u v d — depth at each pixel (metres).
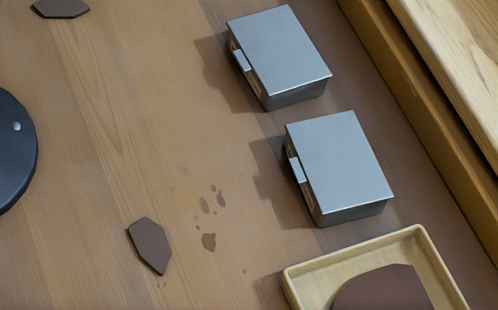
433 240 0.702
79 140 0.719
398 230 0.679
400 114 0.768
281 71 0.745
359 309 0.652
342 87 0.778
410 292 0.664
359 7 0.791
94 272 0.657
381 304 0.656
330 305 0.658
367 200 0.683
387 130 0.757
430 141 0.736
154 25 0.794
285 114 0.755
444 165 0.725
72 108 0.736
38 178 0.696
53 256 0.661
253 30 0.766
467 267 0.692
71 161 0.708
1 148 0.688
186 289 0.657
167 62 0.773
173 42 0.786
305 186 0.699
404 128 0.760
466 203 0.708
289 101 0.753
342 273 0.674
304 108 0.761
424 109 0.731
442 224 0.711
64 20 0.787
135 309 0.645
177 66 0.772
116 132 0.727
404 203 0.719
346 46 0.804
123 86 0.754
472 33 0.731
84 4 0.794
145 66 0.768
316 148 0.705
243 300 0.657
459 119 0.721
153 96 0.751
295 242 0.689
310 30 0.811
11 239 0.665
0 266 0.652
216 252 0.677
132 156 0.716
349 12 0.813
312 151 0.703
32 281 0.648
